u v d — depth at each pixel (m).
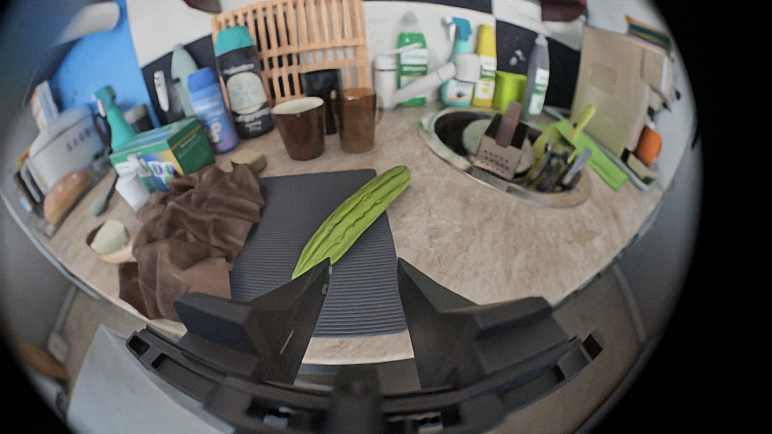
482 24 0.374
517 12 0.340
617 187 0.150
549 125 0.376
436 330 0.052
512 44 0.414
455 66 0.340
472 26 0.410
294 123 0.293
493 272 0.147
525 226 0.177
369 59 0.506
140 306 0.123
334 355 0.118
